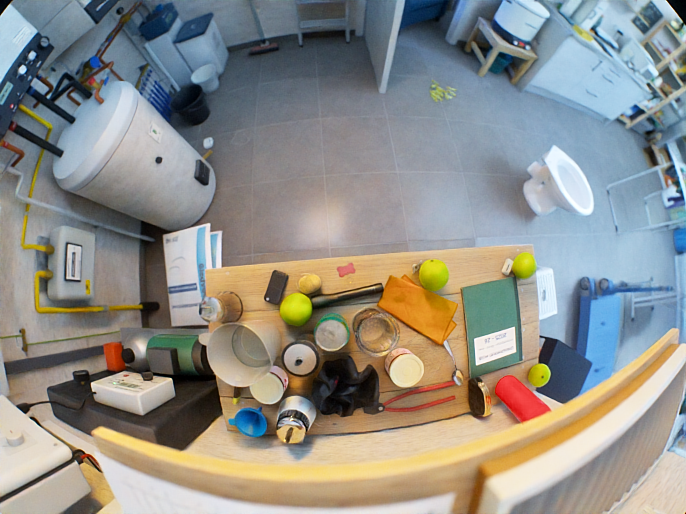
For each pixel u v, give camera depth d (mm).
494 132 1562
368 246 1484
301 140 1546
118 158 683
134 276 1354
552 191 1215
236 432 568
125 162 727
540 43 1080
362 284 587
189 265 1266
